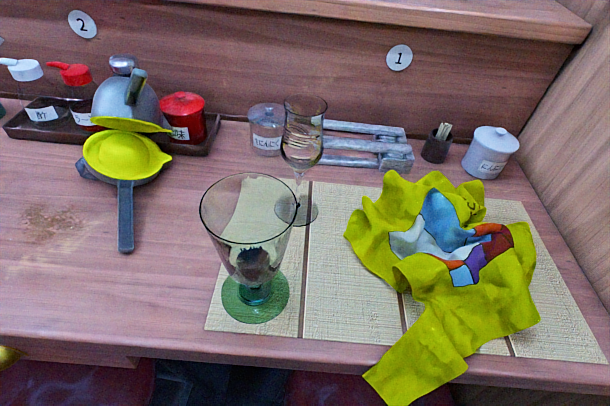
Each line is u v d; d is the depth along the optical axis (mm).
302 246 458
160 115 491
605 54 477
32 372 569
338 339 374
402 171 580
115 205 483
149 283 404
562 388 382
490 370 367
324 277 427
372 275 435
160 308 384
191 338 364
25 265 407
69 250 426
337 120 645
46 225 449
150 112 467
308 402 573
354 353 367
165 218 474
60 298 383
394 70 570
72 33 554
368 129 592
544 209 552
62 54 580
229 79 597
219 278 414
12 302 375
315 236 471
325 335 376
